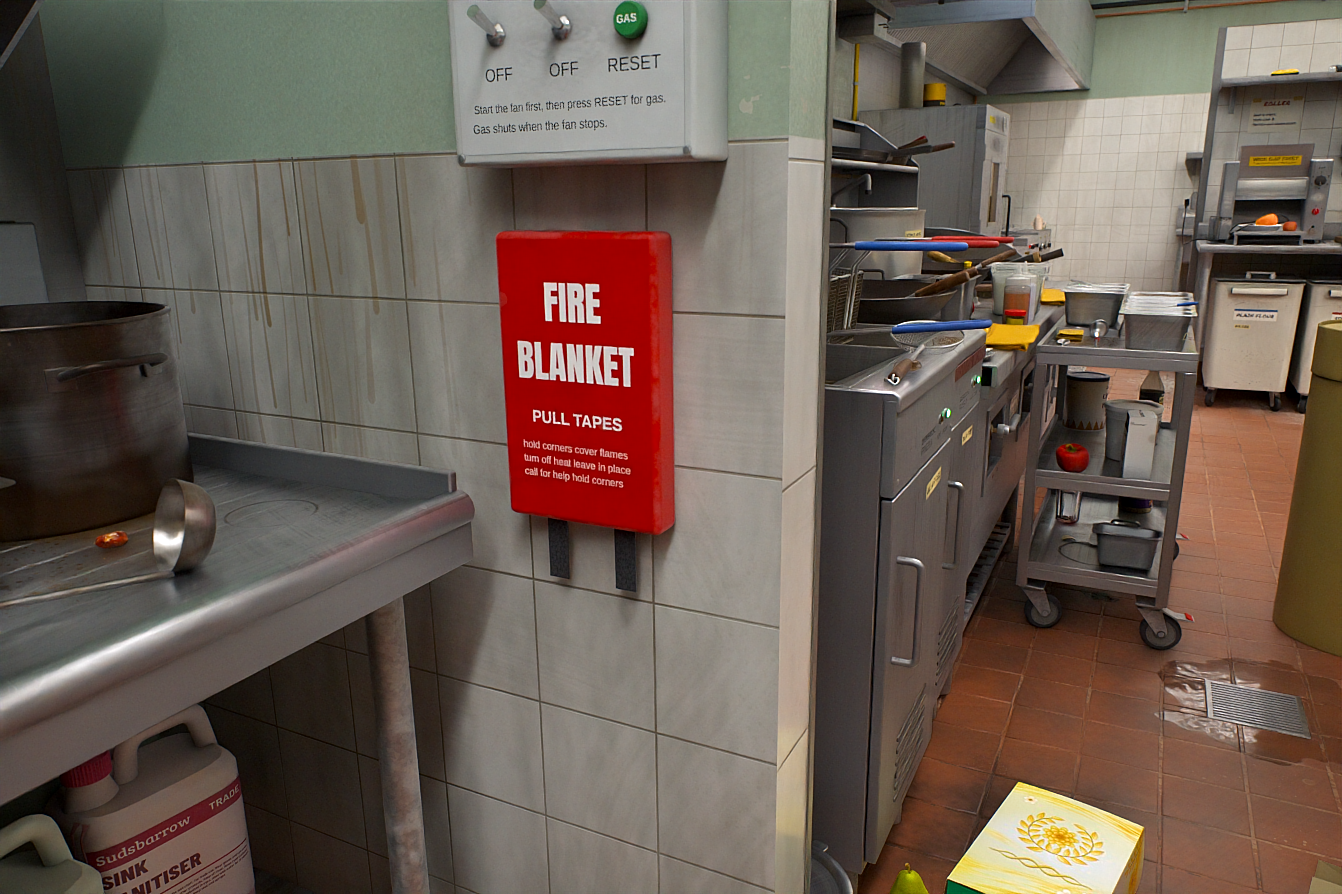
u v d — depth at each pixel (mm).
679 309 895
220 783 1107
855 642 1381
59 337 866
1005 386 2437
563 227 932
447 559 955
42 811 1324
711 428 909
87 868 938
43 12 1208
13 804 1288
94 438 903
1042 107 8414
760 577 923
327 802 1322
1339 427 2383
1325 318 4987
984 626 2657
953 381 1615
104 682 639
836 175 3893
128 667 653
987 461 2247
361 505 984
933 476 1545
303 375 1146
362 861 1317
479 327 1008
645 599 992
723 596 947
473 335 1014
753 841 1001
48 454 879
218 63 1091
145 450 948
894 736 1484
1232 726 2143
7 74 1187
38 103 1223
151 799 1045
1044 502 3062
